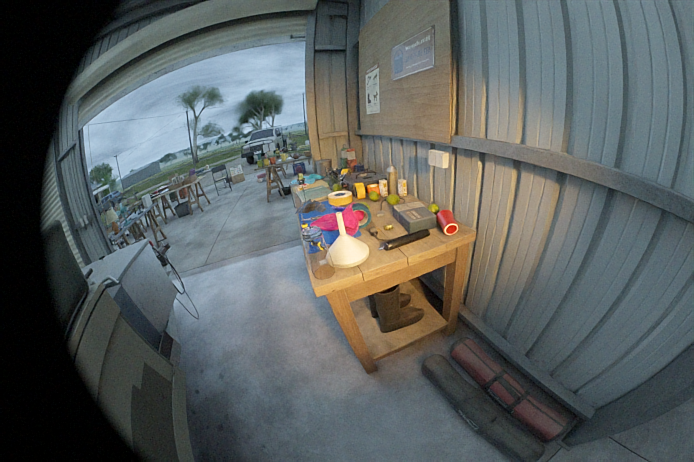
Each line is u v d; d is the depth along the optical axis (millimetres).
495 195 925
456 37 789
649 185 349
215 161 15808
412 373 1053
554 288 760
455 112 986
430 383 990
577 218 624
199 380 627
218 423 425
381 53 1214
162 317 498
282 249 2207
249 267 1857
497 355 1139
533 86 601
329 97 1931
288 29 1239
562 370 753
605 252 552
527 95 658
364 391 922
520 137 745
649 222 405
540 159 623
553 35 443
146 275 478
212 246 2150
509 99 707
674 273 336
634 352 446
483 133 890
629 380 427
